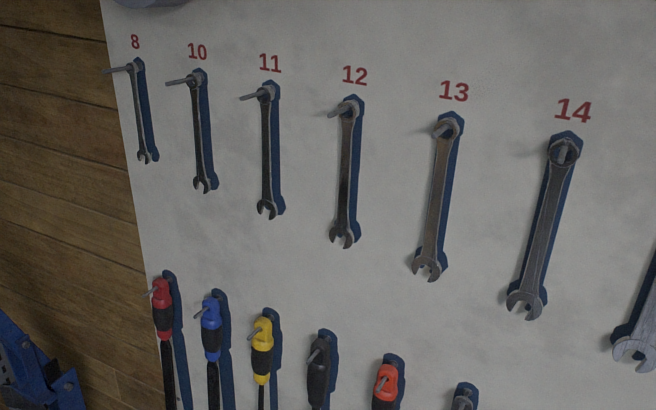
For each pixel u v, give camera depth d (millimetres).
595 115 435
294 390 768
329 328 681
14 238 1053
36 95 835
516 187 490
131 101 675
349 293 640
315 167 586
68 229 951
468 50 459
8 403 995
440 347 611
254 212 657
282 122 581
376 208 571
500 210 507
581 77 428
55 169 892
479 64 460
